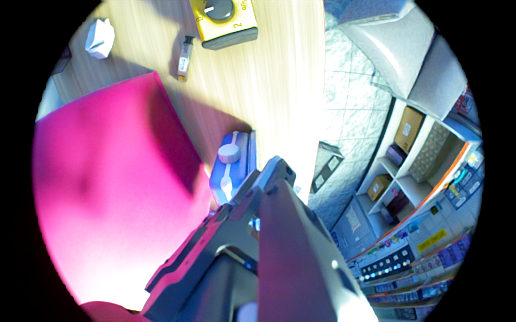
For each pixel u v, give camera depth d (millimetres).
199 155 269
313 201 2014
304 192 358
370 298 1414
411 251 1012
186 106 202
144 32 113
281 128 236
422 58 342
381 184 1431
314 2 103
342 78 902
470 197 343
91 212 63
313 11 113
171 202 168
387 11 177
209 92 191
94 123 72
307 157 280
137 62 140
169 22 113
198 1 74
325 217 2422
